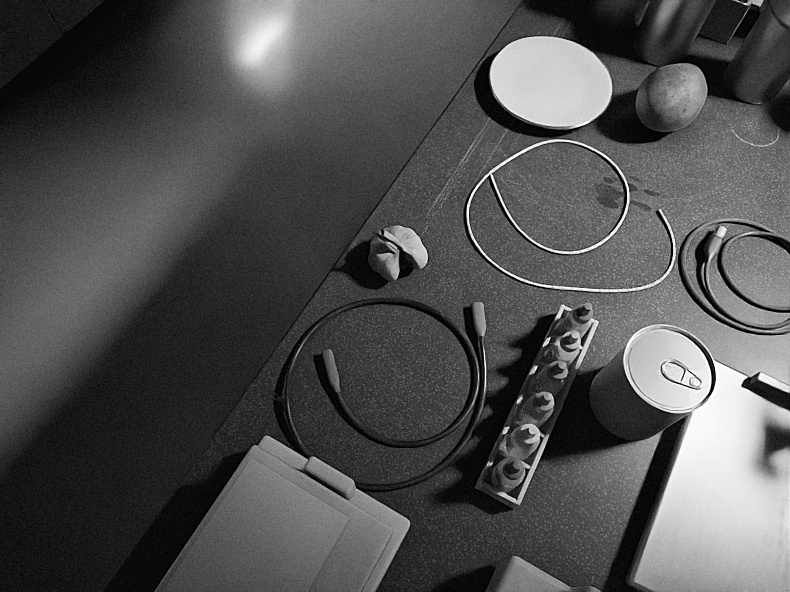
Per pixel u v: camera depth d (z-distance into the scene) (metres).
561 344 0.535
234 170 1.786
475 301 0.609
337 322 0.595
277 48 2.015
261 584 0.419
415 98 1.929
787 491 0.511
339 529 0.436
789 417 0.540
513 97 0.719
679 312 0.609
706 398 0.477
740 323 0.602
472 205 0.661
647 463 0.541
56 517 1.347
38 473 1.389
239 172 1.784
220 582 0.418
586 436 0.550
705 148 0.705
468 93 0.734
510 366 0.579
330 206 1.737
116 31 2.035
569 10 0.805
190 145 1.824
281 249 1.670
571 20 0.797
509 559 0.449
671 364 0.489
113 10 2.068
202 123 1.864
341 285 0.613
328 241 1.685
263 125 1.865
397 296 0.609
